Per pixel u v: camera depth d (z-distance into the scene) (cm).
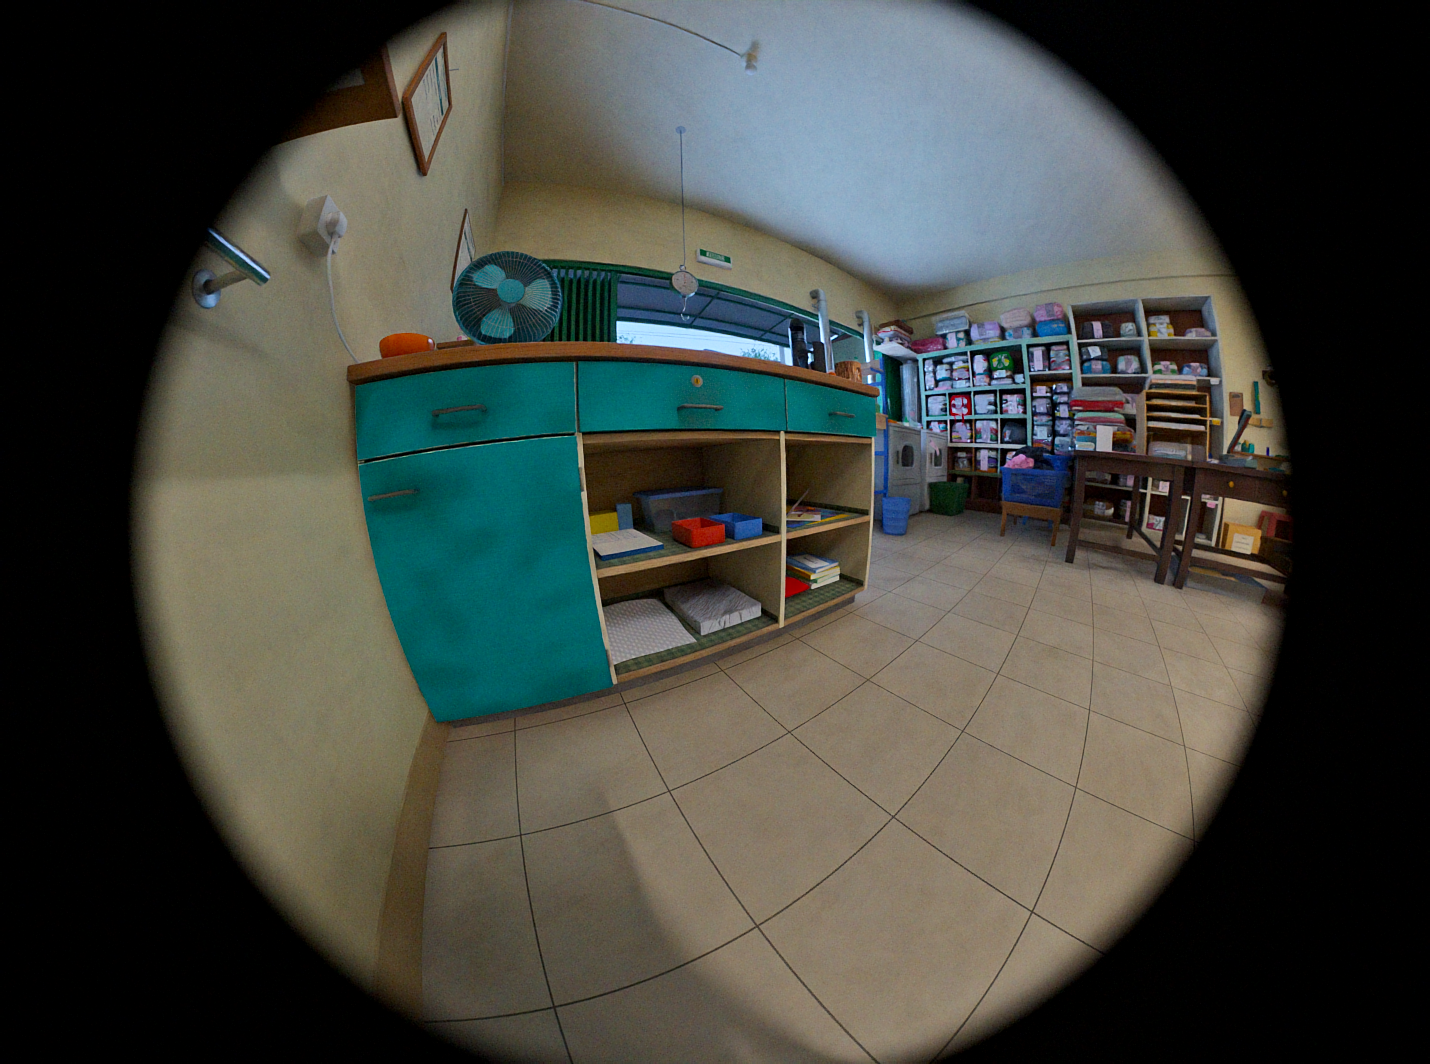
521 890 24.8
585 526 63.9
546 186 142.6
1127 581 85.4
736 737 62.6
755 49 53.5
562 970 14.3
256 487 14.6
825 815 40.5
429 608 47.7
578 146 114.9
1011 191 104.1
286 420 19.1
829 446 125.2
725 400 73.0
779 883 29.3
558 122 90.6
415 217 40.6
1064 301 170.4
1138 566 95.4
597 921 22.7
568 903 24.6
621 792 47.8
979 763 41.1
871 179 146.3
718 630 95.1
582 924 21.7
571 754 56.1
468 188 69.1
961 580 130.8
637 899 27.1
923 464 297.9
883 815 37.7
